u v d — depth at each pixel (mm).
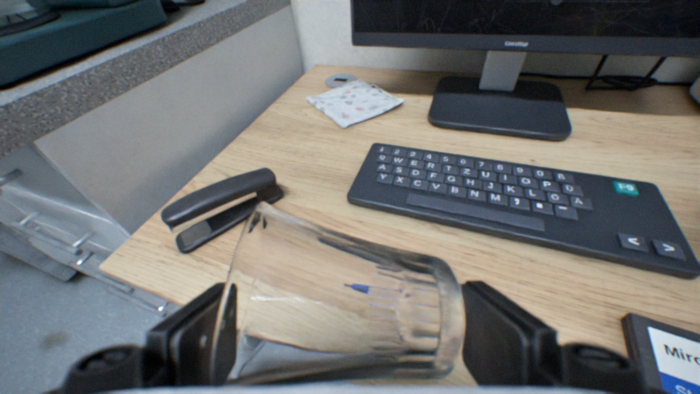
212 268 329
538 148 428
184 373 71
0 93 300
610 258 284
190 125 478
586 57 544
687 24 337
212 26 481
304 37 723
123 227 406
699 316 248
